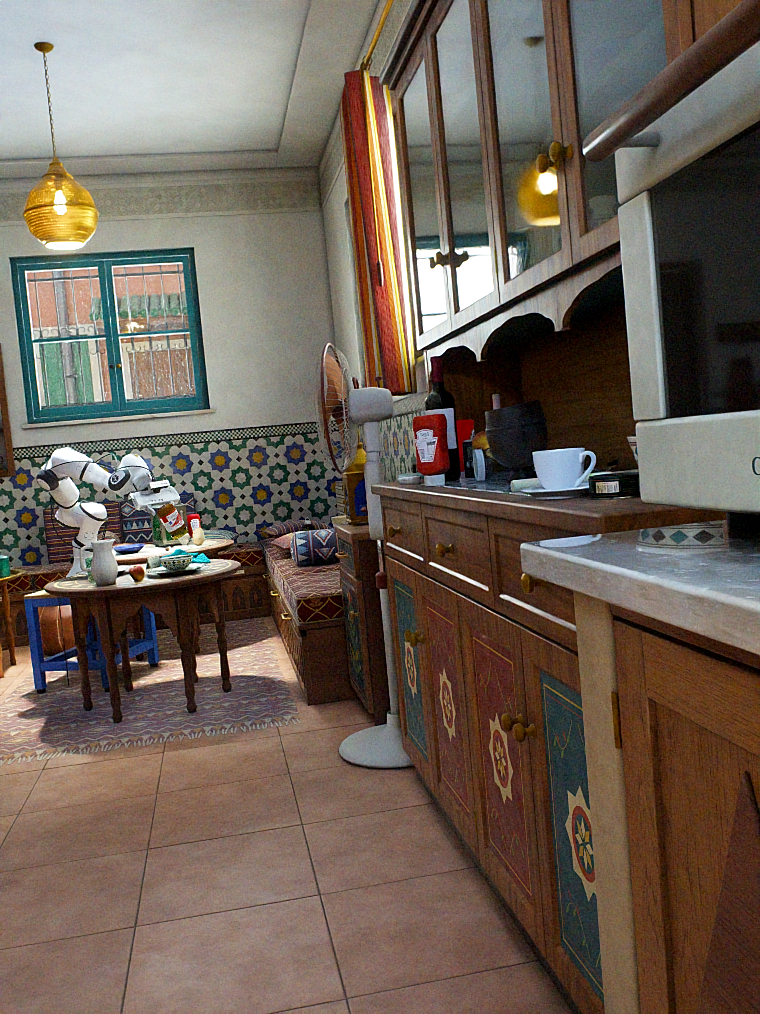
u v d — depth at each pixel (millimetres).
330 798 2587
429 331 2466
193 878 2160
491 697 1729
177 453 6153
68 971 1796
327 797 2596
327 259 6270
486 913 1877
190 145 5656
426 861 2140
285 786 2713
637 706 752
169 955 1824
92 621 4967
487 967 1683
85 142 5430
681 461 744
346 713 3414
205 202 6109
